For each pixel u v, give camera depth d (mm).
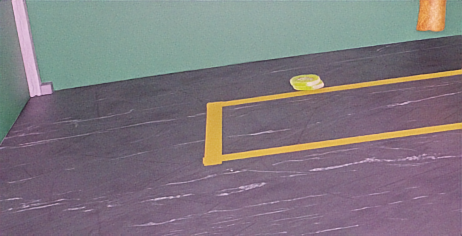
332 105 1479
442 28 1599
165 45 1741
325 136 1351
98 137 1454
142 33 1728
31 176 1323
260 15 1746
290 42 1770
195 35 1743
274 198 1163
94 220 1154
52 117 1581
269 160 1285
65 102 1657
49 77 1732
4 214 1201
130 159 1345
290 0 1744
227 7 1733
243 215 1125
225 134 1403
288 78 1644
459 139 1287
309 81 1563
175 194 1207
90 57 1730
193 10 1727
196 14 1730
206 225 1109
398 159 1242
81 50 1723
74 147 1421
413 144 1287
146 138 1424
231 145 1356
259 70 1712
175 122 1482
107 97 1656
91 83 1746
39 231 1139
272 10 1746
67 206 1205
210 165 1290
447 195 1120
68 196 1237
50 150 1421
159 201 1190
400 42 1795
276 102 1523
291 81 1576
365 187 1167
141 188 1237
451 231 1031
